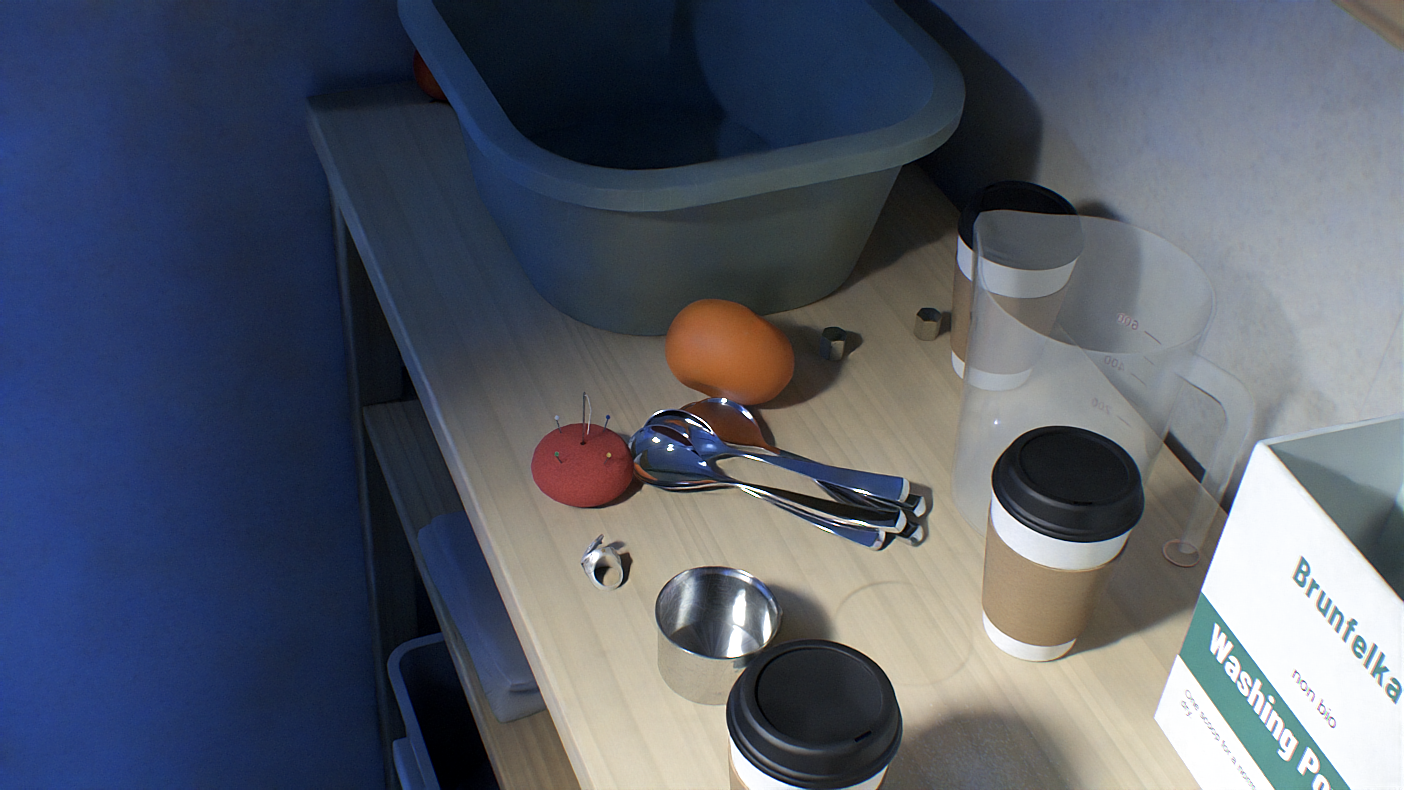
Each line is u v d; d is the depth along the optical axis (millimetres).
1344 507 705
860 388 937
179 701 1486
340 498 1405
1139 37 909
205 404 1293
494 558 832
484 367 932
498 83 1084
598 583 807
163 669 1454
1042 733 759
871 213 959
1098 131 962
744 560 831
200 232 1197
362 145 1097
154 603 1402
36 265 1165
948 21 1096
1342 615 626
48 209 1142
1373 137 762
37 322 1194
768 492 850
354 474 1394
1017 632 774
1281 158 822
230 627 1452
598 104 1128
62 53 1077
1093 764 747
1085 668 790
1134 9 908
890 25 988
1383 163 759
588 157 1094
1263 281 853
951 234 1057
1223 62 849
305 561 1436
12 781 1472
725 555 833
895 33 984
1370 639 613
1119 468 739
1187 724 742
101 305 1204
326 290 1268
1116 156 951
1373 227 773
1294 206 820
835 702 630
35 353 1209
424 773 1342
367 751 1623
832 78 1049
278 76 1143
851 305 995
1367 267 782
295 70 1145
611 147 1105
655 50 1125
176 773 1543
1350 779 638
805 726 620
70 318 1202
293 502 1389
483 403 909
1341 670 632
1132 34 914
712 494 865
